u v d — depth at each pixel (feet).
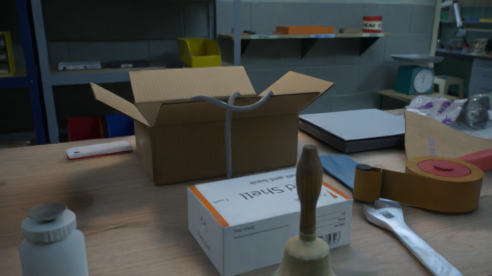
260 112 2.377
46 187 2.292
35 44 6.959
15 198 2.157
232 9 8.114
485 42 14.310
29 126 7.300
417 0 9.731
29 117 7.263
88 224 1.908
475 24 15.954
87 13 7.167
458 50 14.764
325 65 9.258
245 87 3.085
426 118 3.134
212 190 1.773
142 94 2.809
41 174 2.468
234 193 1.746
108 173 2.493
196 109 2.109
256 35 7.666
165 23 7.705
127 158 2.742
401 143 2.967
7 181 2.365
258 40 8.492
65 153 2.824
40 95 7.196
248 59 8.522
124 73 6.397
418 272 1.584
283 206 1.636
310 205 1.351
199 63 6.871
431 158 2.263
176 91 2.899
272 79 8.851
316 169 1.309
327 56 9.214
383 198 2.149
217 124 2.360
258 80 8.733
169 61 7.654
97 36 7.325
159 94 2.844
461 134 3.119
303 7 8.675
